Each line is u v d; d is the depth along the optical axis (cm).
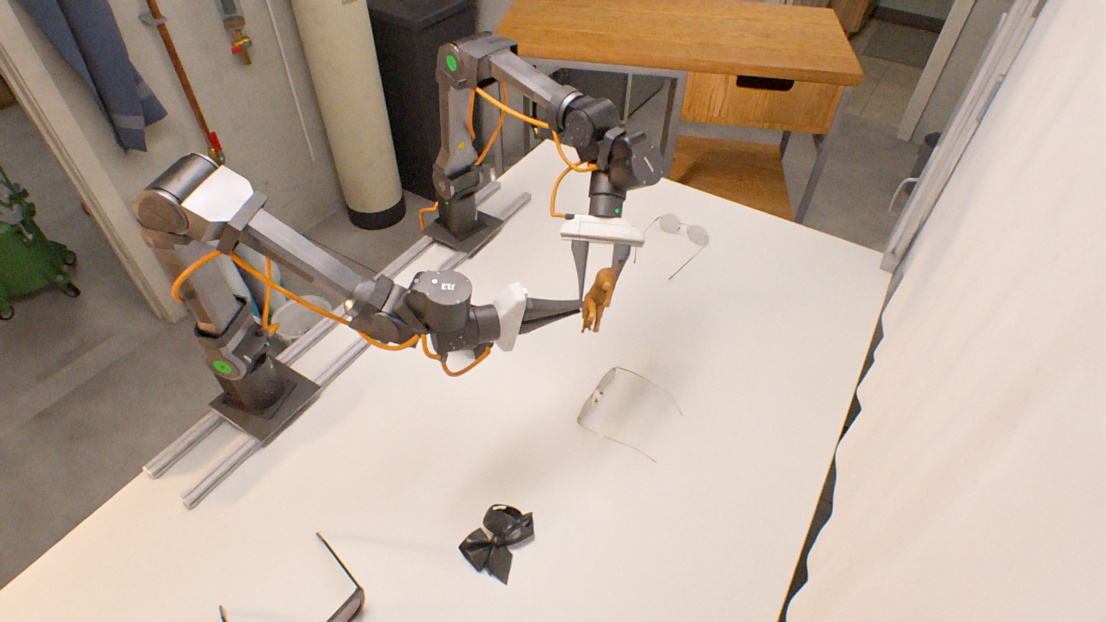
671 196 144.7
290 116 236.9
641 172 81.1
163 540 84.6
